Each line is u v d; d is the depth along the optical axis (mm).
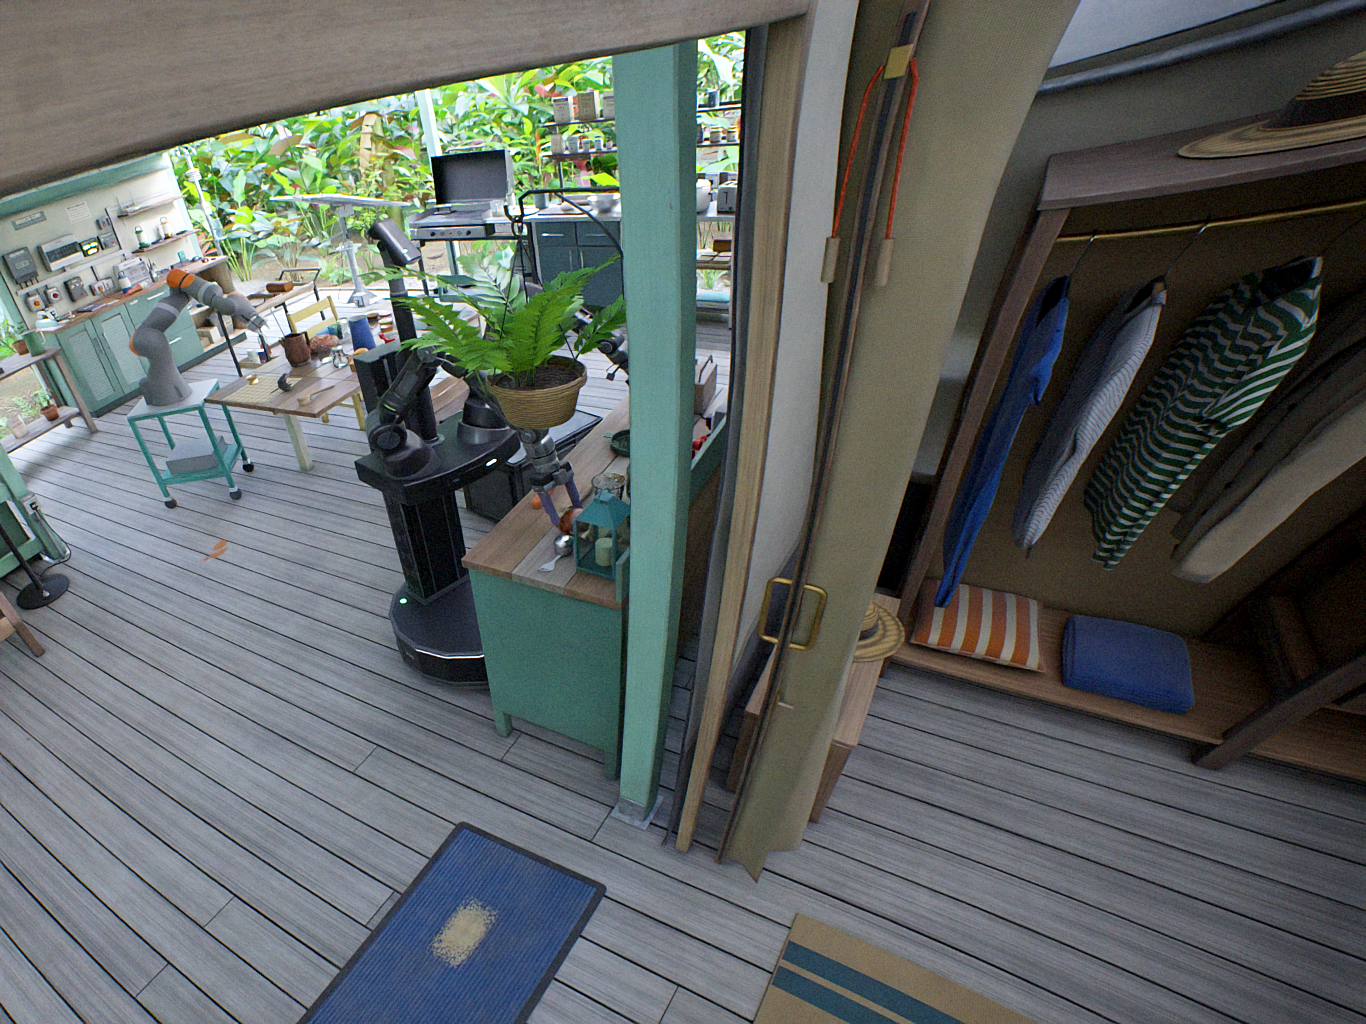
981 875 1686
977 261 1783
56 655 3308
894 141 702
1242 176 1149
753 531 1168
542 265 5455
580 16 350
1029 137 1588
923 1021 1465
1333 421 1279
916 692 2183
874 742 2076
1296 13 1335
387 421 1943
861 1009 1508
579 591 1724
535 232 5307
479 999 1728
